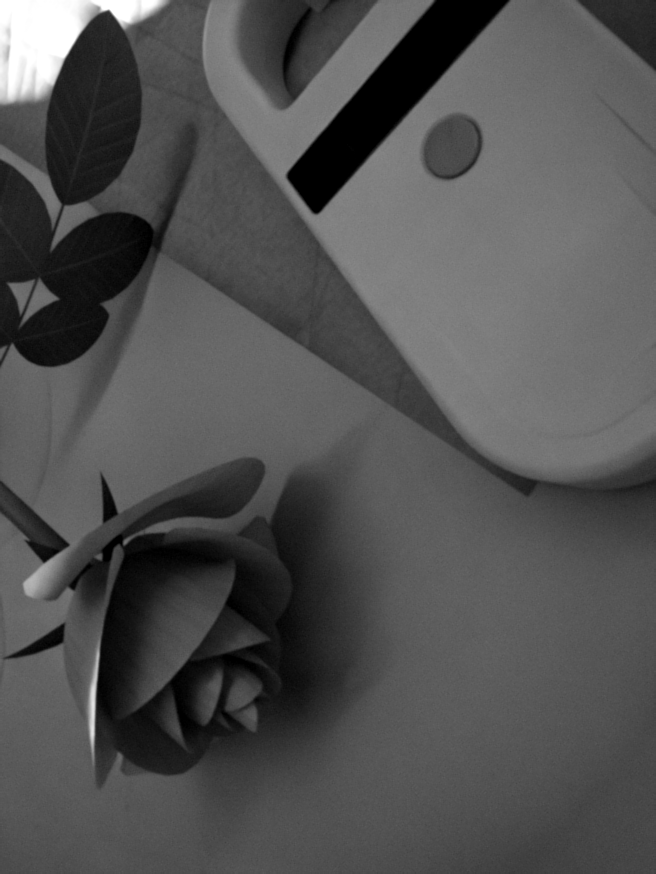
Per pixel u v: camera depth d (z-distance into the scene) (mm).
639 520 175
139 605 189
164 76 267
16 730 270
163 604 187
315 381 223
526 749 182
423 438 204
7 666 276
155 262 260
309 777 210
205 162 253
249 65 225
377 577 206
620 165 164
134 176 269
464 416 175
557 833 176
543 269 170
